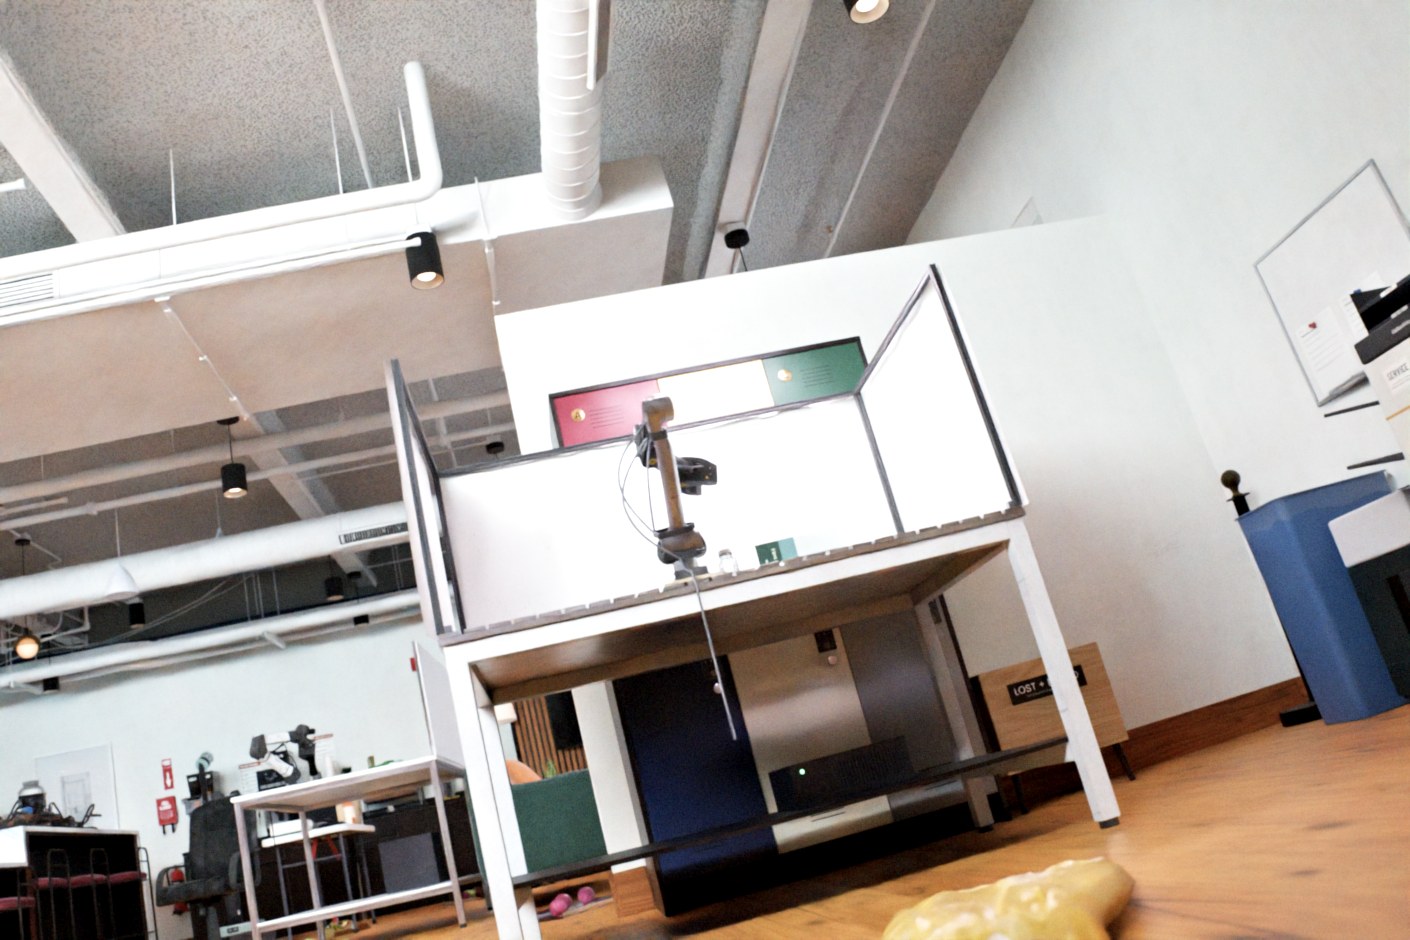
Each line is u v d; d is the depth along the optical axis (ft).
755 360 13.060
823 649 11.811
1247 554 14.296
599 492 11.989
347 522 26.511
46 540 27.884
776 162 19.603
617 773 12.584
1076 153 16.587
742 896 10.947
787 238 22.554
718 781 11.244
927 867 9.110
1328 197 11.607
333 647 34.690
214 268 14.981
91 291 14.688
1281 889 4.321
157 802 32.242
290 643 34.600
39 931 21.784
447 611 10.285
